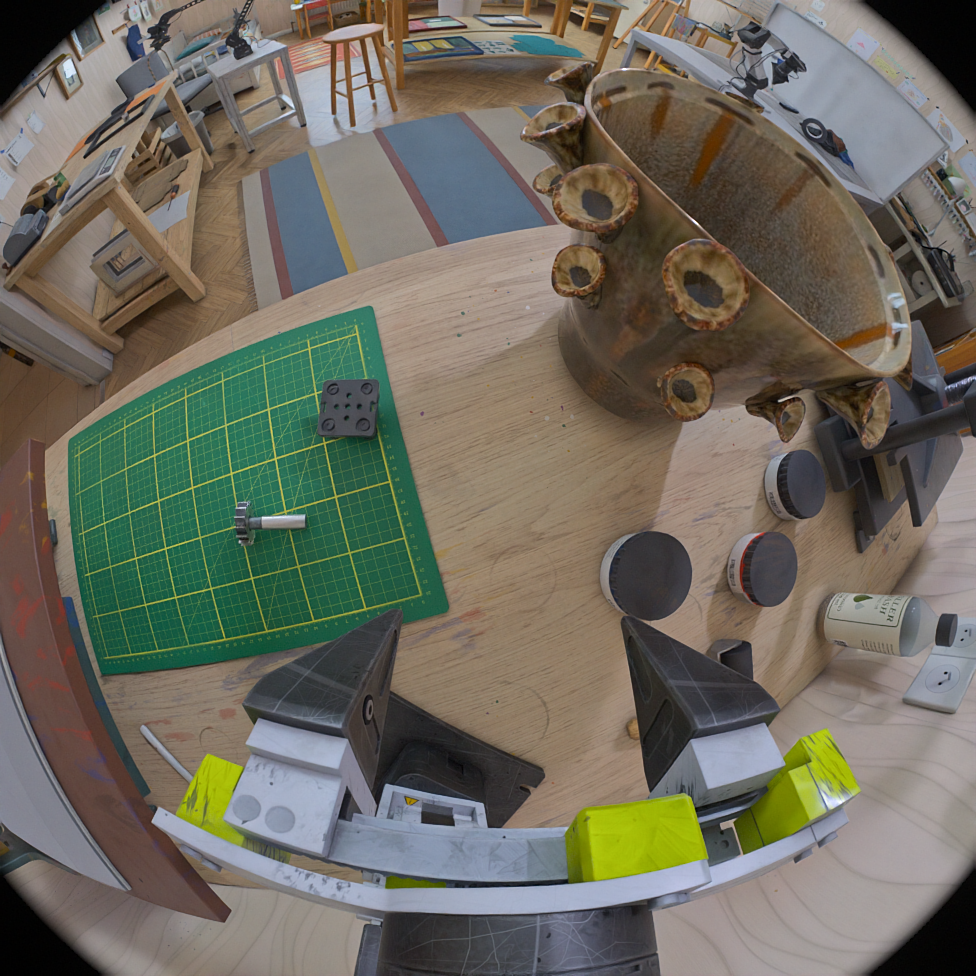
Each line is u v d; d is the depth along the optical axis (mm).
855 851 99
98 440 311
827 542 372
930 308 1158
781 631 352
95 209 537
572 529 347
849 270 176
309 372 342
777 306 110
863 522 355
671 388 199
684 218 111
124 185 1009
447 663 322
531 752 316
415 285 366
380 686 101
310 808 55
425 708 315
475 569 335
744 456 373
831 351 112
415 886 61
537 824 304
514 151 1436
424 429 347
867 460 346
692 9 1116
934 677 179
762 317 122
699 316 118
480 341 363
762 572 316
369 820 66
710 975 70
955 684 143
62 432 1084
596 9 1865
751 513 365
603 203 130
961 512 362
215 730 289
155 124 1209
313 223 1295
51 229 440
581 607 338
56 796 72
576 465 355
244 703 69
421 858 52
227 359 337
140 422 319
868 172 797
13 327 538
